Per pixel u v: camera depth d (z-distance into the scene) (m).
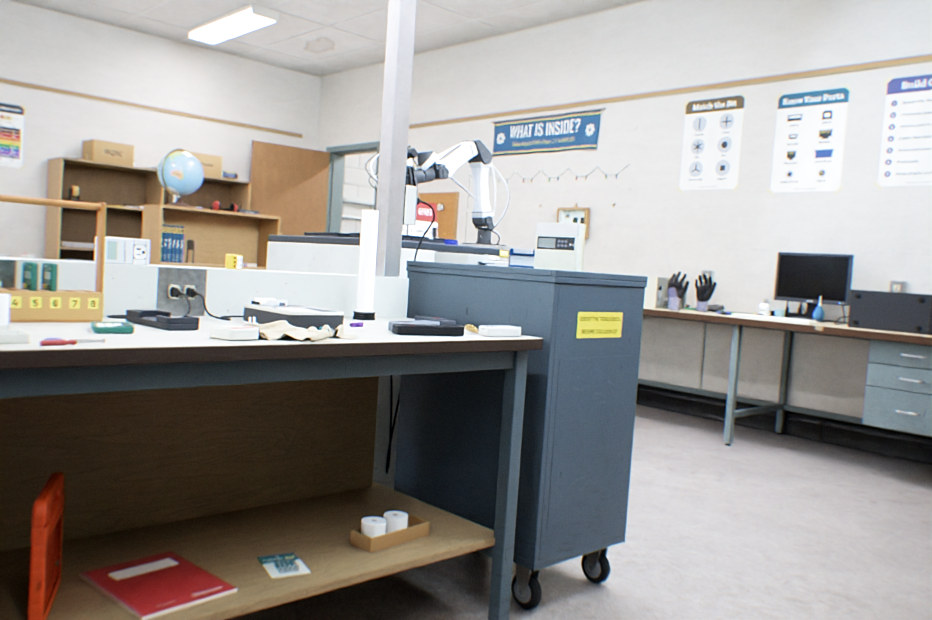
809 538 2.943
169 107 7.816
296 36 7.333
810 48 4.901
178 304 1.900
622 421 2.301
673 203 5.599
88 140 7.113
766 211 5.098
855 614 2.278
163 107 7.776
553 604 2.208
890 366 3.897
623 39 5.926
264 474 2.146
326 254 2.801
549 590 2.303
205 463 2.026
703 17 5.441
